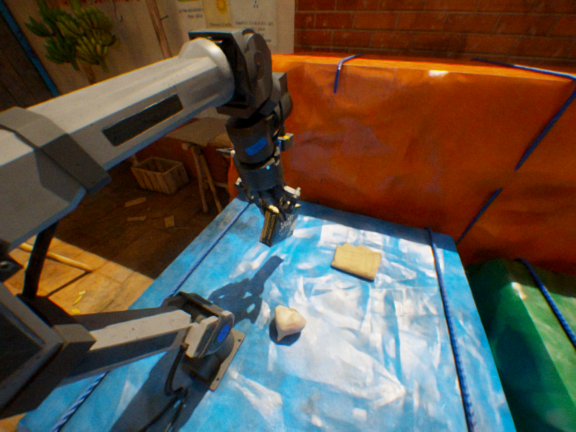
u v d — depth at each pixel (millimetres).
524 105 496
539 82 473
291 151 744
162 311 245
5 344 96
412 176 668
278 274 534
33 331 106
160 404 338
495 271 629
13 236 100
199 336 262
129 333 184
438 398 352
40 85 2130
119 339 174
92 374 159
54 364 124
